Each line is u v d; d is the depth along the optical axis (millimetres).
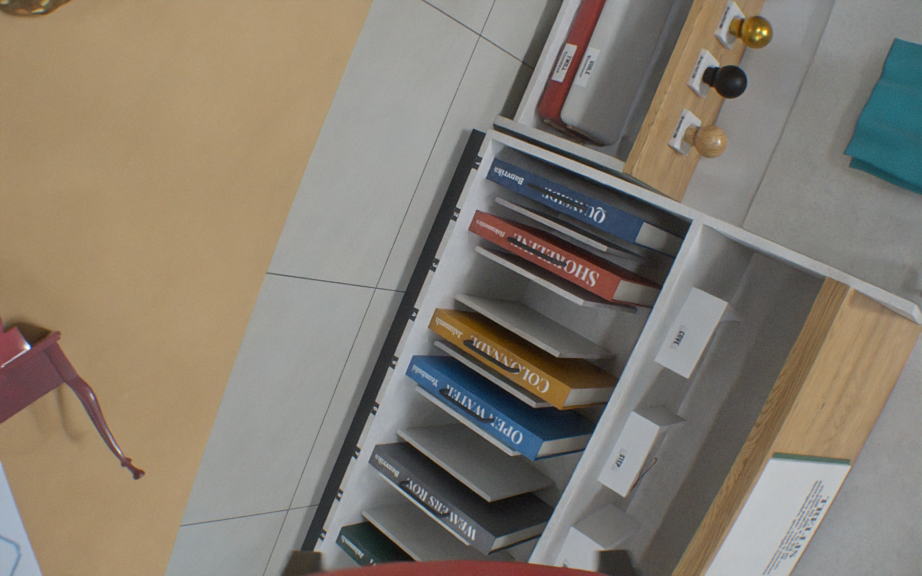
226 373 365
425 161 1609
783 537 1323
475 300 1729
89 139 265
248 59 302
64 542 328
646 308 1744
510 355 1559
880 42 1469
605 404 1645
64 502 320
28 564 315
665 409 1535
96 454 324
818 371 1176
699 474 1617
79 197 271
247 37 297
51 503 314
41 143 251
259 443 1590
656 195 1350
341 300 1597
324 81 336
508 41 1641
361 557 1730
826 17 1558
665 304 1320
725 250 1449
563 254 1507
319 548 1754
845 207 1490
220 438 1497
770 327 1562
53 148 255
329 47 329
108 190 279
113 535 350
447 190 1701
